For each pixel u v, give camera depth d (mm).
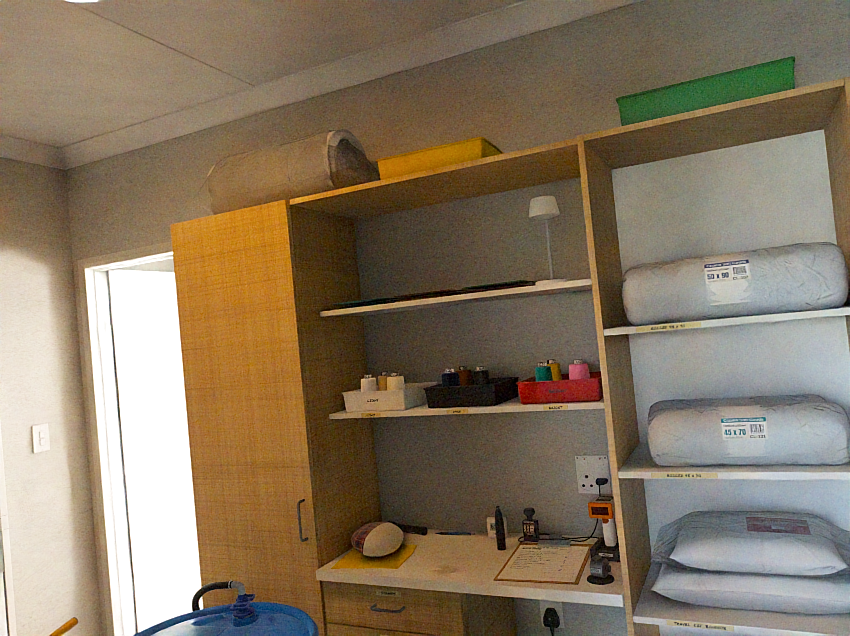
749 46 1913
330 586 2053
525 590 1761
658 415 1687
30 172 3030
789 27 1869
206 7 1979
